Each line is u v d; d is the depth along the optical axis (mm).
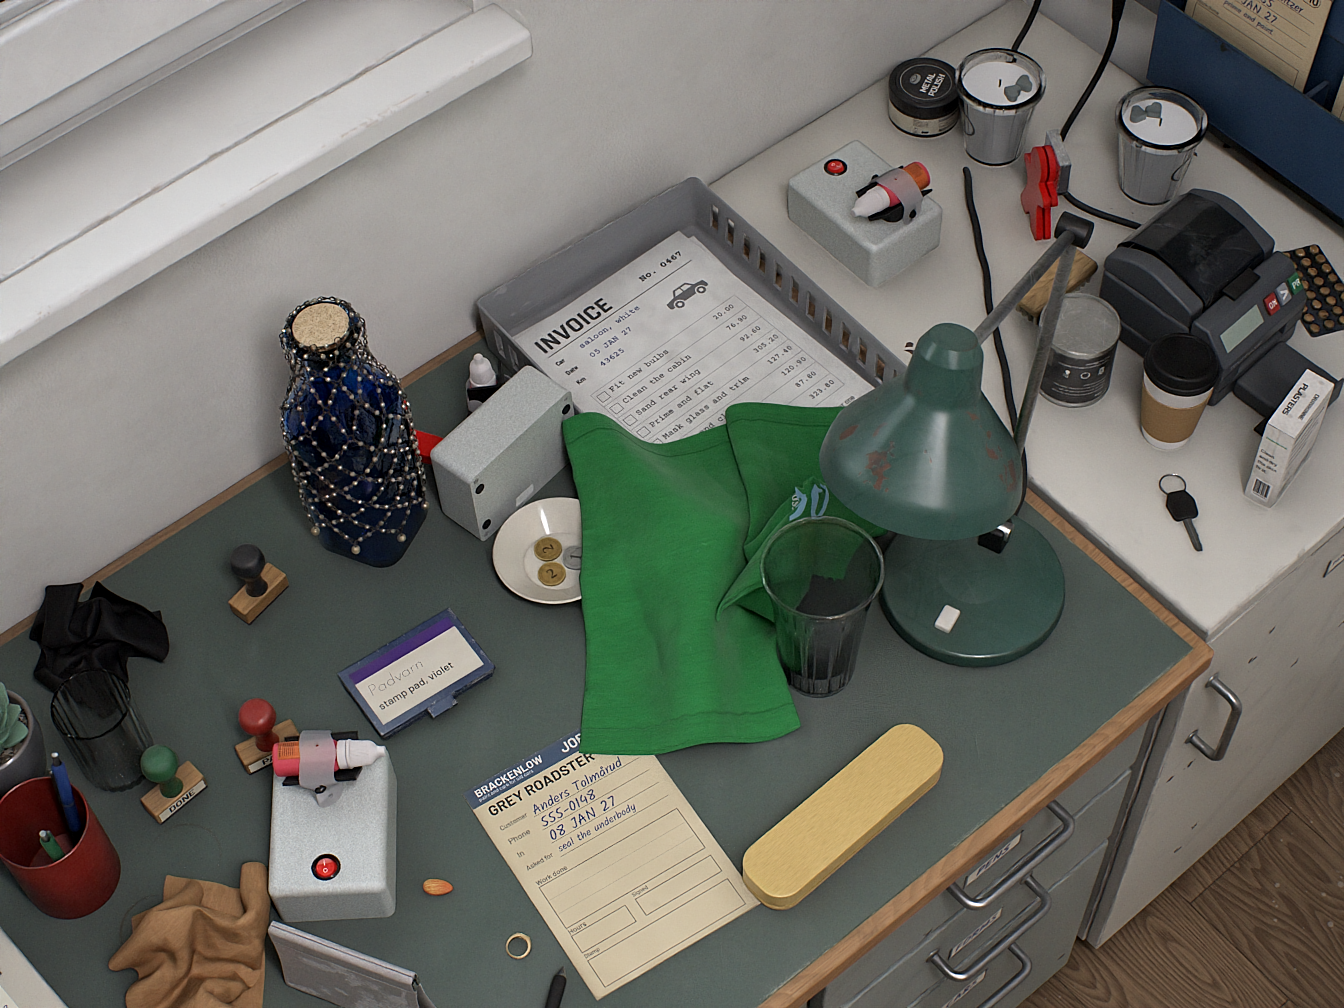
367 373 1592
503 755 1635
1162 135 1896
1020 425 1610
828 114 2053
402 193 1728
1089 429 1796
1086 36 2131
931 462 1297
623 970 1516
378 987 1453
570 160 1849
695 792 1605
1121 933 2284
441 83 1591
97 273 1487
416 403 1858
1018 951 1900
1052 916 1965
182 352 1675
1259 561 1702
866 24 2014
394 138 1677
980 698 1640
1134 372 1832
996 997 1873
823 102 2054
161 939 1483
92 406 1644
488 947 1535
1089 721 1621
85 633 1678
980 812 1579
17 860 1565
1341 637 2024
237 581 1751
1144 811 1934
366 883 1516
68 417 1633
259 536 1779
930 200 1901
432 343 1890
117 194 1536
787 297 1884
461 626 1694
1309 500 1736
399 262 1784
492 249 1858
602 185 1904
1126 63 2102
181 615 1733
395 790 1612
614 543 1711
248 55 1622
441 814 1606
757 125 2005
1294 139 1841
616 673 1669
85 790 1635
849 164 1935
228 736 1659
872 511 1312
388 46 1617
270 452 1836
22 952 1550
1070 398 1800
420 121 1685
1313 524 1721
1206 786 2039
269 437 1821
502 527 1742
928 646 1655
